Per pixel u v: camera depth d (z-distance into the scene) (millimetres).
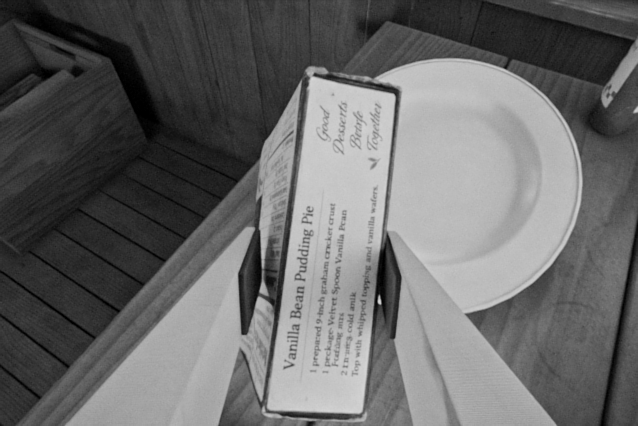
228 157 1502
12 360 1085
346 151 137
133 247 1284
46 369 1072
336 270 132
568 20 625
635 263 406
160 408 69
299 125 134
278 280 129
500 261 378
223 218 437
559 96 549
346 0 825
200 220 1342
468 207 435
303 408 125
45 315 1157
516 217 419
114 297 1188
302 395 126
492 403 72
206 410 88
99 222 1358
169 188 1420
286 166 140
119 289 1202
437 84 528
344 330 130
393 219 427
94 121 1293
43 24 1514
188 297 102
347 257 133
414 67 541
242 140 1380
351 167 137
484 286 362
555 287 390
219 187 1421
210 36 1102
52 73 1495
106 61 1243
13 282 1216
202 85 1277
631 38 601
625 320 372
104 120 1323
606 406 333
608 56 658
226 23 1038
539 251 381
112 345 360
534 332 365
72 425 65
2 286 1209
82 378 344
